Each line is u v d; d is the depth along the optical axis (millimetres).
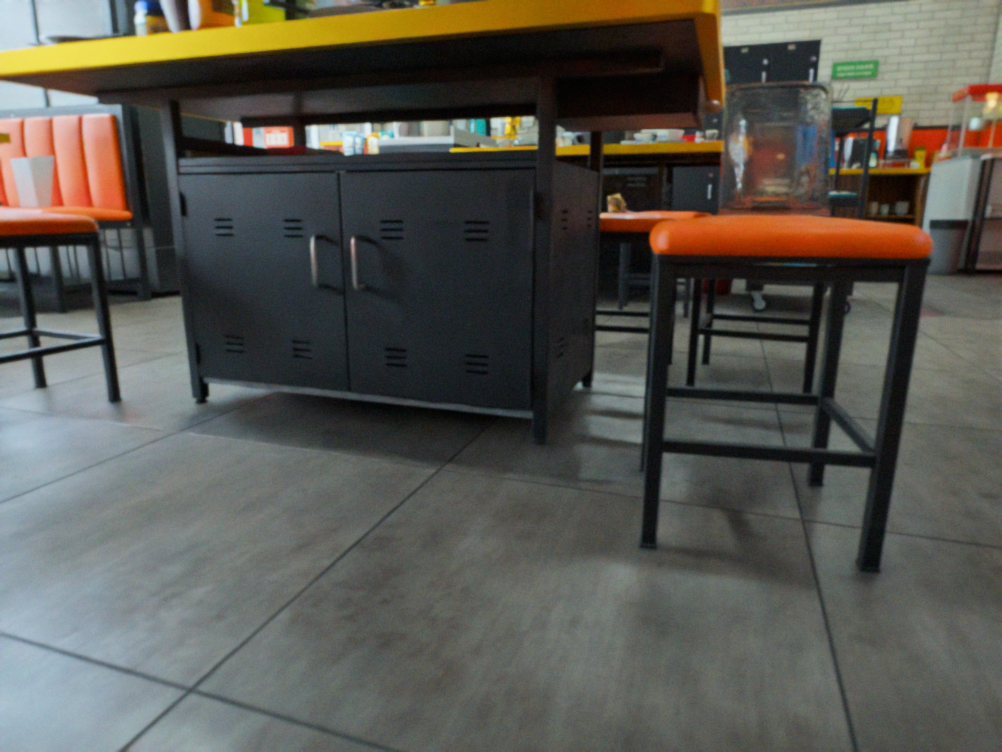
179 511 1022
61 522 985
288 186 1368
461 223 1262
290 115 1831
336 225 1351
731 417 1497
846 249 770
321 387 1454
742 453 861
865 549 852
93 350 2179
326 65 1193
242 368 1514
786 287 4049
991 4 6240
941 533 961
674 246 810
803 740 584
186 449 1286
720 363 2027
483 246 1258
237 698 632
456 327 1314
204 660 685
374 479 1146
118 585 821
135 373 1877
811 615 765
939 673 670
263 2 1086
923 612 772
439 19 983
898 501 1067
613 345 2291
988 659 691
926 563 879
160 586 819
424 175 1265
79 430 1393
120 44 1179
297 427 1418
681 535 953
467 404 1361
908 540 941
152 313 2954
